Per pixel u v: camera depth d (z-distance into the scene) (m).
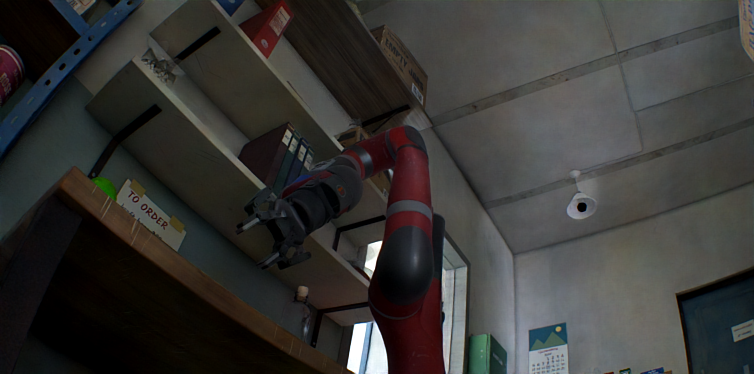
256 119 1.335
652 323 2.642
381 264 0.971
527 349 3.131
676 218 3.004
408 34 2.408
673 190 2.918
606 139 2.705
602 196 3.094
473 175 3.141
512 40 2.325
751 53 1.041
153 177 1.057
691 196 2.925
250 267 1.263
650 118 2.505
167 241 1.039
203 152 0.970
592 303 3.051
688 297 2.613
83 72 0.926
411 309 1.023
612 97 2.460
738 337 2.177
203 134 0.928
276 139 1.224
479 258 2.972
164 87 0.858
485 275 2.990
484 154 2.982
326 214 0.793
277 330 0.514
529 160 2.957
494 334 2.854
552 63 2.382
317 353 0.560
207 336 0.524
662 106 2.415
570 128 2.698
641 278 2.915
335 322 1.514
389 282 0.949
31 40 0.724
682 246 2.834
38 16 0.678
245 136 1.399
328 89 1.906
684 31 2.001
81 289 0.507
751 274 2.333
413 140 1.182
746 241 2.463
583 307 3.077
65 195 0.340
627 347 2.655
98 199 0.364
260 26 1.258
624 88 2.393
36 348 0.662
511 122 2.749
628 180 2.932
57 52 0.747
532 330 3.207
